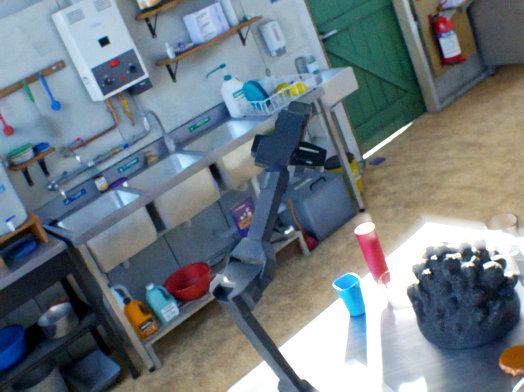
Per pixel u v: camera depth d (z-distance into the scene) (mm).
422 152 4771
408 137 5147
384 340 1553
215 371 3284
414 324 1563
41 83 3503
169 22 3902
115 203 3715
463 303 1374
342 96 4294
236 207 4133
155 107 3912
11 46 3387
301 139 1249
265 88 4206
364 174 4822
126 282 3993
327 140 4793
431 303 1418
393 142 5174
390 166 4768
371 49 5051
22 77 3440
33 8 3429
